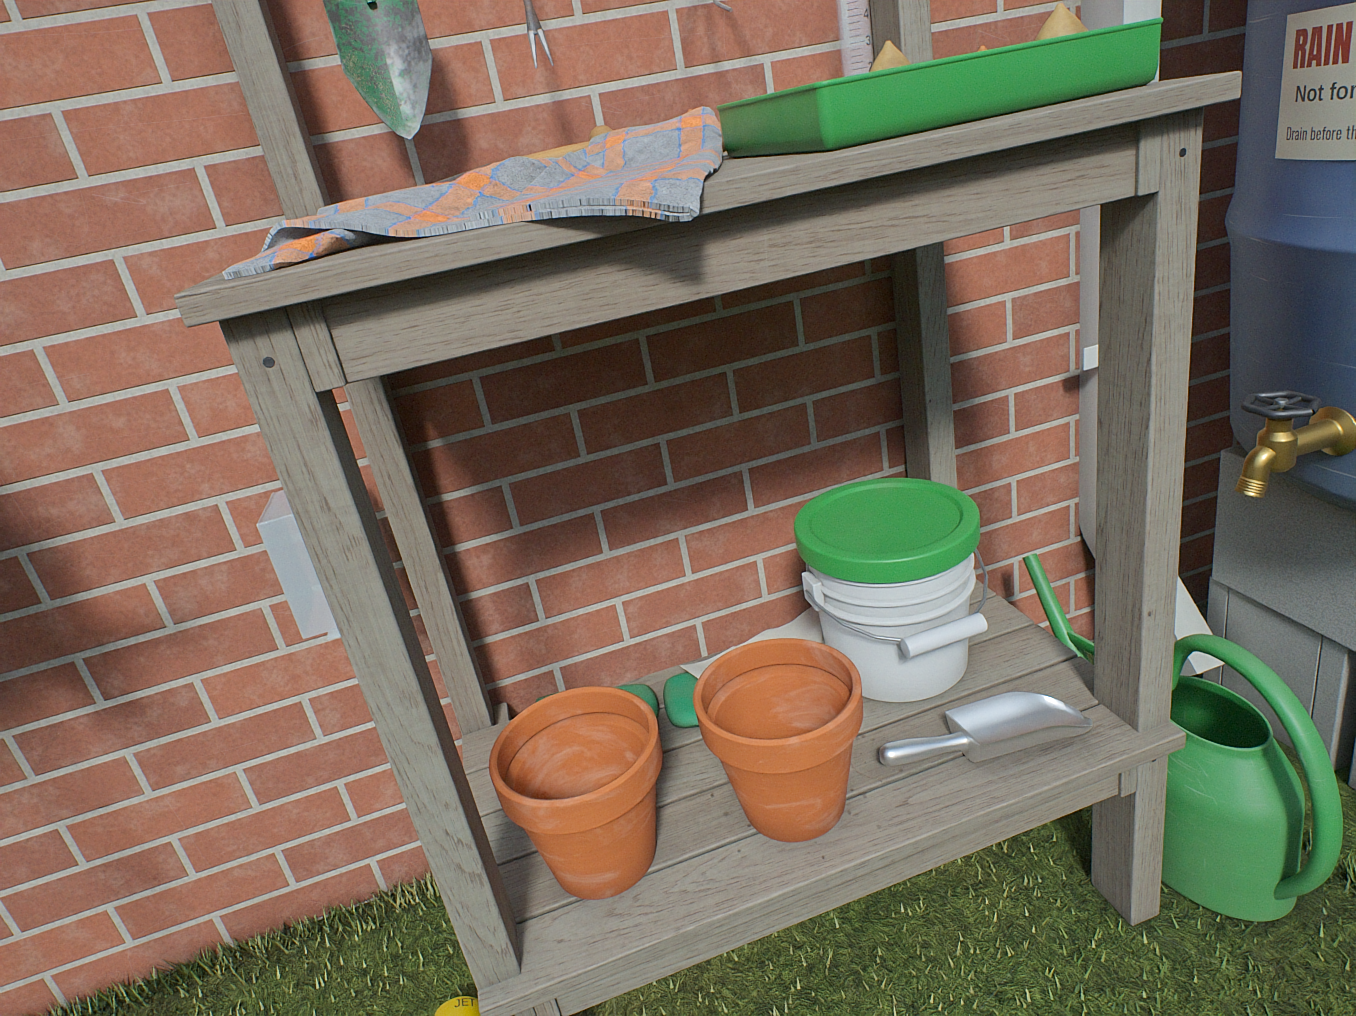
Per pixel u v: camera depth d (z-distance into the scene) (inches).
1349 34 28.83
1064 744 32.57
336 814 43.05
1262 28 33.12
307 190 31.00
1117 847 35.83
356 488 22.02
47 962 41.26
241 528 37.16
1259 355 36.58
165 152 31.91
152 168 31.96
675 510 42.83
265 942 43.58
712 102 36.87
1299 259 32.66
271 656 39.42
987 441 46.83
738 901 28.73
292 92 31.05
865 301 42.00
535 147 35.46
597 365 39.25
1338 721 40.59
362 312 19.98
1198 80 23.14
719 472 42.83
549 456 40.04
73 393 33.66
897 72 22.18
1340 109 29.76
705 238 21.69
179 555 36.80
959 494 36.84
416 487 35.97
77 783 38.81
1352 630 38.27
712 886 29.48
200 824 41.16
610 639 44.21
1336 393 32.92
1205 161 44.88
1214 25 42.42
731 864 30.20
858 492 39.19
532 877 31.29
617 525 42.20
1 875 39.21
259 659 39.31
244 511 36.97
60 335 32.89
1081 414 47.83
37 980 41.42
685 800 33.46
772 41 36.74
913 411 42.91
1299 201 32.31
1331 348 32.55
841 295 41.54
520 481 40.04
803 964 37.55
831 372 42.76
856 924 38.88
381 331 20.24
